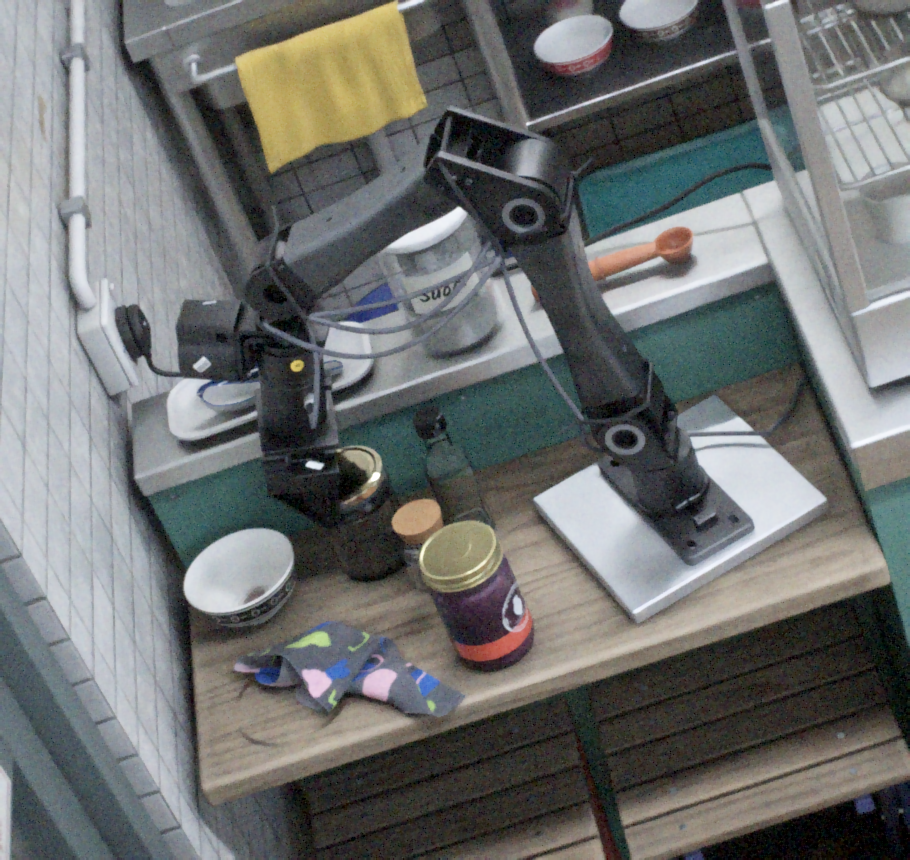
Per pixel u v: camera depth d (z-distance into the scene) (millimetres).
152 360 2771
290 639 2339
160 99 3427
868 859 2855
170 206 3220
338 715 2262
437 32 3717
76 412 2335
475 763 2597
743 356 2438
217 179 3368
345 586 2400
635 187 3715
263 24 3227
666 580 2237
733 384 2451
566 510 2357
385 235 2117
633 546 2287
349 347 2454
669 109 3852
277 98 3229
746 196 2445
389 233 2115
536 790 2531
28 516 2047
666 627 2215
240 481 2447
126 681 2182
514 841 2487
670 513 2285
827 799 2401
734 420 2380
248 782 2247
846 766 2424
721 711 2534
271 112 3235
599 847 2445
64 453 2237
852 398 2158
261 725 2285
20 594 2014
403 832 2545
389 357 2426
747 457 2332
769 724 2499
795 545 2244
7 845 1864
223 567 2436
